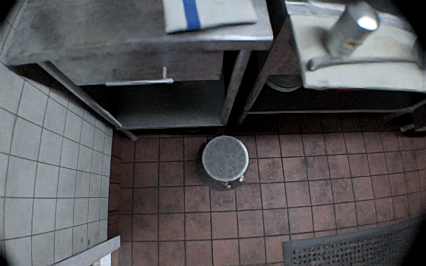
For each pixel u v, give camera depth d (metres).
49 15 0.427
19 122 0.498
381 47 0.419
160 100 1.078
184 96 1.086
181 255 1.113
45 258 0.551
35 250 0.515
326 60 0.372
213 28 0.417
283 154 1.269
